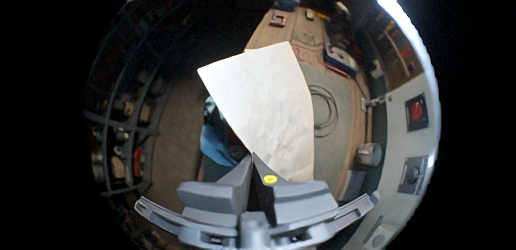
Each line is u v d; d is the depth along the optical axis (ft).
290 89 0.622
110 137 3.213
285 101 0.597
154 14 1.320
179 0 1.922
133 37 1.445
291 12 1.552
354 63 1.220
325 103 1.171
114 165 1.271
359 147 1.094
